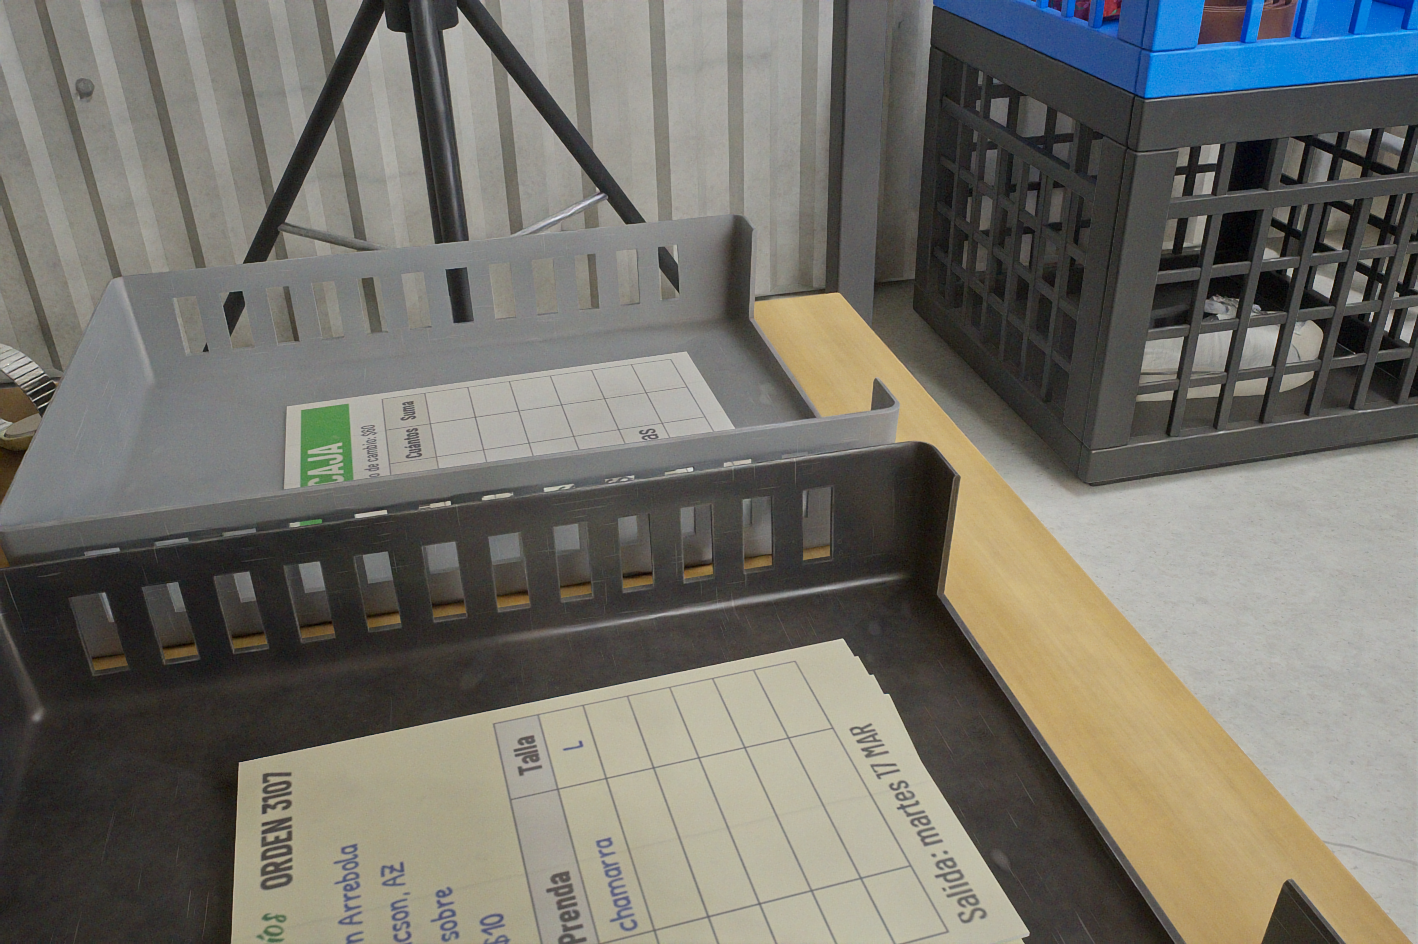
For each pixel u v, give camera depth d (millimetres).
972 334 1038
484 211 1113
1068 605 495
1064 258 870
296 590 483
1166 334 835
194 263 1078
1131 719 437
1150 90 740
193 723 442
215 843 393
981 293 1012
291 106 1023
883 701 436
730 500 471
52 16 950
